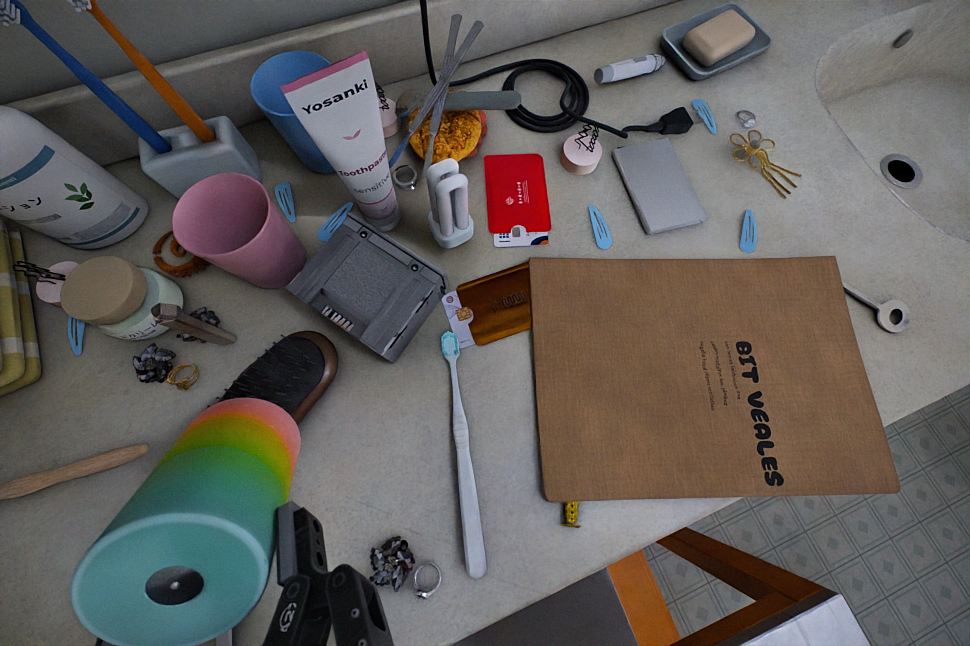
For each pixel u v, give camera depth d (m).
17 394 0.327
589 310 0.354
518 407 0.333
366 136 0.282
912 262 0.385
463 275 0.369
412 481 0.313
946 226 0.555
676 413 0.330
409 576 0.293
